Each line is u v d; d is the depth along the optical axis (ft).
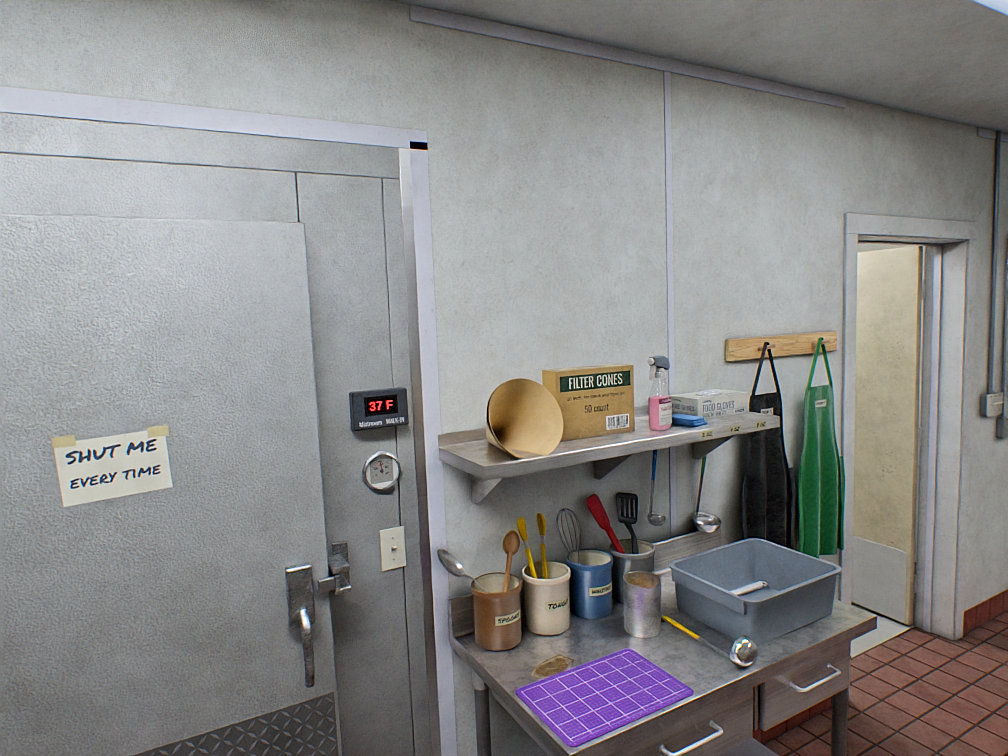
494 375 6.036
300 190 5.065
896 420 11.079
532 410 5.654
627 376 6.095
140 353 4.339
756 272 7.706
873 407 11.437
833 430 8.412
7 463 4.016
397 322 5.538
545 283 6.245
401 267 5.523
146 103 4.503
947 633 10.734
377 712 5.684
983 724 8.538
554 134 6.182
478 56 5.736
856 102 8.443
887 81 7.733
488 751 5.881
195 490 4.564
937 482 10.694
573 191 6.333
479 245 5.868
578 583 6.067
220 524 4.662
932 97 8.410
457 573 5.794
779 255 7.889
